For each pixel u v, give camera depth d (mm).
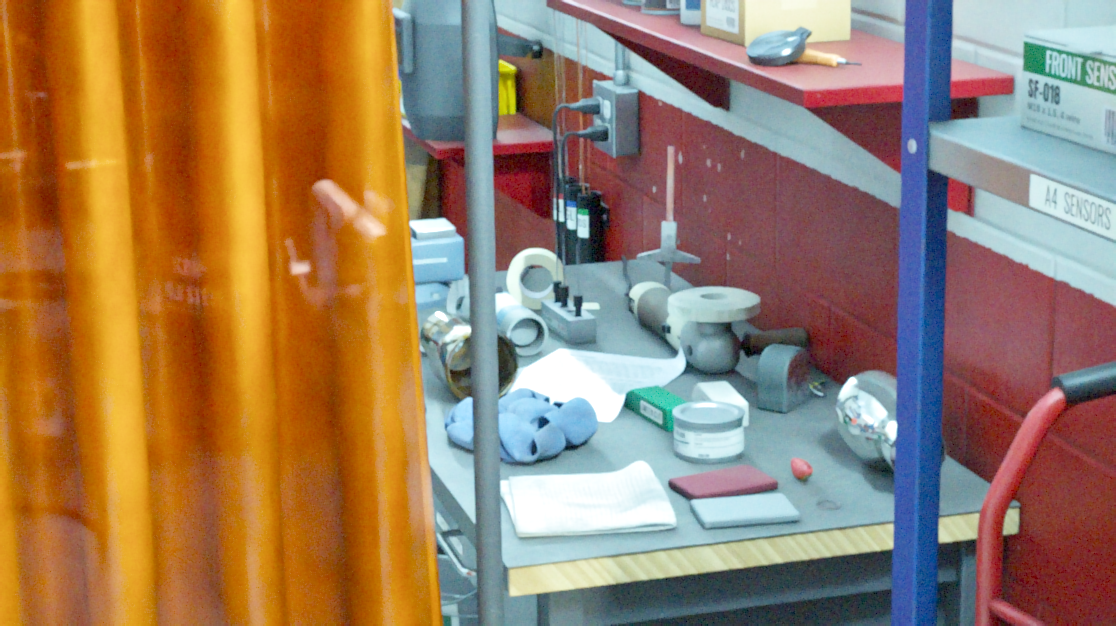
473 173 2145
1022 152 1420
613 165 3886
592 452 2716
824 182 2980
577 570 2374
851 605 2546
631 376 3031
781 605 2521
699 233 3482
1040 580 2482
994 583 2159
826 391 2950
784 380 2842
